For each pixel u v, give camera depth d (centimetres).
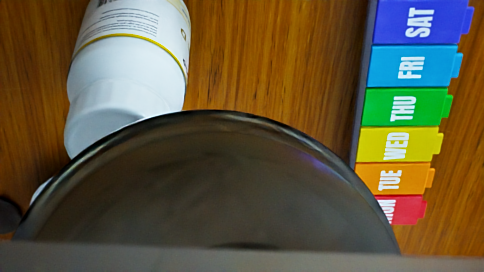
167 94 30.6
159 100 29.4
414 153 39.3
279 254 5.2
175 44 32.0
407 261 5.1
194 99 39.9
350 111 40.6
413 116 37.5
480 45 37.7
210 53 37.9
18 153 42.5
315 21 36.7
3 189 44.4
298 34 37.2
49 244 5.2
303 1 35.9
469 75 39.0
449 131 41.6
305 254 5.2
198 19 36.6
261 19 36.6
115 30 30.8
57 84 39.2
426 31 34.1
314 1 35.9
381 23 33.8
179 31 33.1
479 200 45.4
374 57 35.1
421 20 33.7
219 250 5.2
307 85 39.4
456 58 35.2
